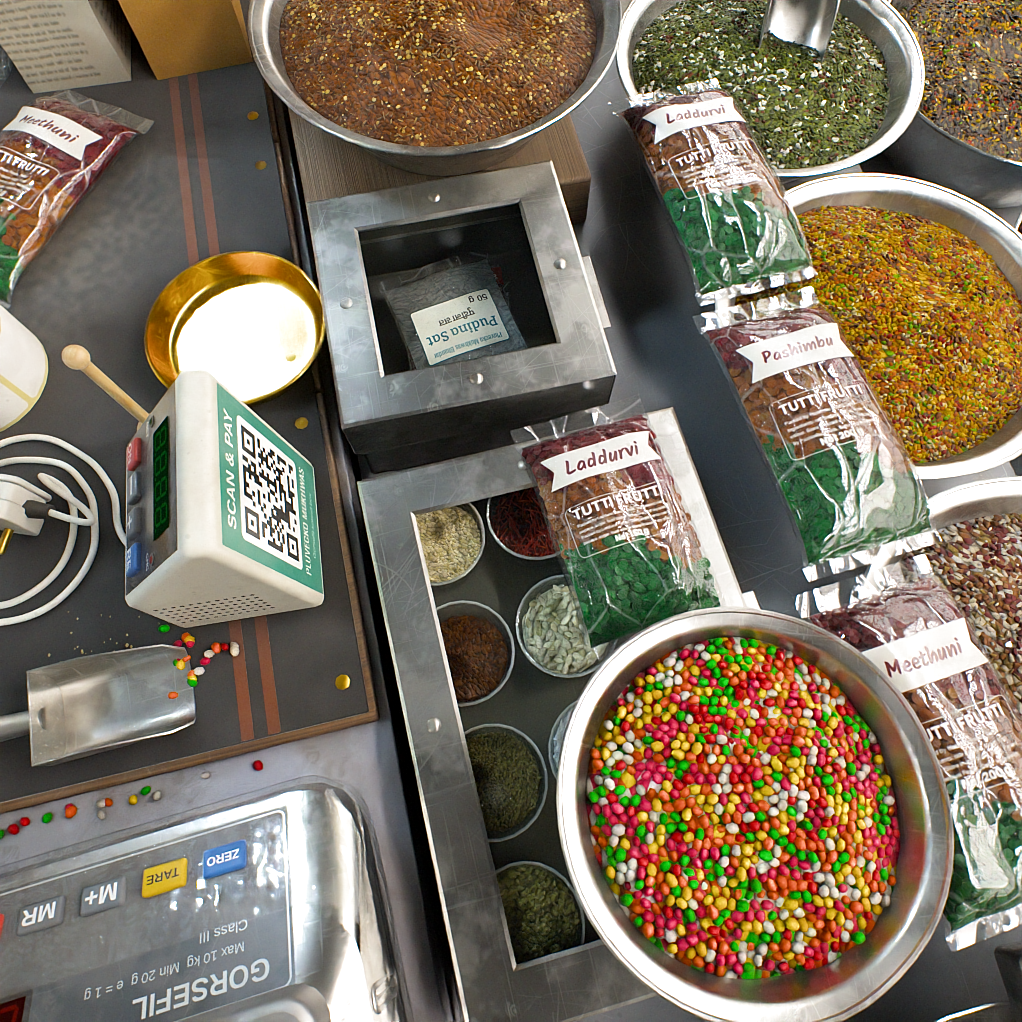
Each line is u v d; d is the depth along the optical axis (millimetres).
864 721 360
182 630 421
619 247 563
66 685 407
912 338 467
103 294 497
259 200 525
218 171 533
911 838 338
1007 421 470
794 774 330
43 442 460
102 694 408
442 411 428
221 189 528
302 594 395
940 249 499
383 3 489
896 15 567
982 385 468
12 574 432
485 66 474
